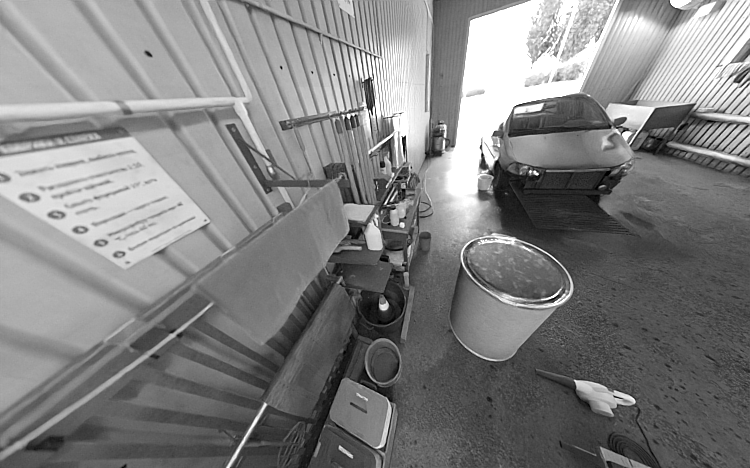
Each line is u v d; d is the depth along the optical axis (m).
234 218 0.646
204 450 0.562
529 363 1.349
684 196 2.555
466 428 1.142
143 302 0.468
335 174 1.037
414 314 1.792
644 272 1.768
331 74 1.082
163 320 0.448
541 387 1.237
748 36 2.707
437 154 5.914
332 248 0.531
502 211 2.954
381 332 1.635
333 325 0.917
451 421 1.176
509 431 1.106
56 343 0.363
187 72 0.506
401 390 1.340
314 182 0.624
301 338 0.773
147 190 0.448
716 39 3.107
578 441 1.037
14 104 0.305
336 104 1.167
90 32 0.363
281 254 0.353
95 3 0.365
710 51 3.167
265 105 0.728
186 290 0.485
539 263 1.076
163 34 0.459
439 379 1.358
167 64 0.463
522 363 1.356
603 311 1.552
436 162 5.551
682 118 3.325
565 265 1.968
